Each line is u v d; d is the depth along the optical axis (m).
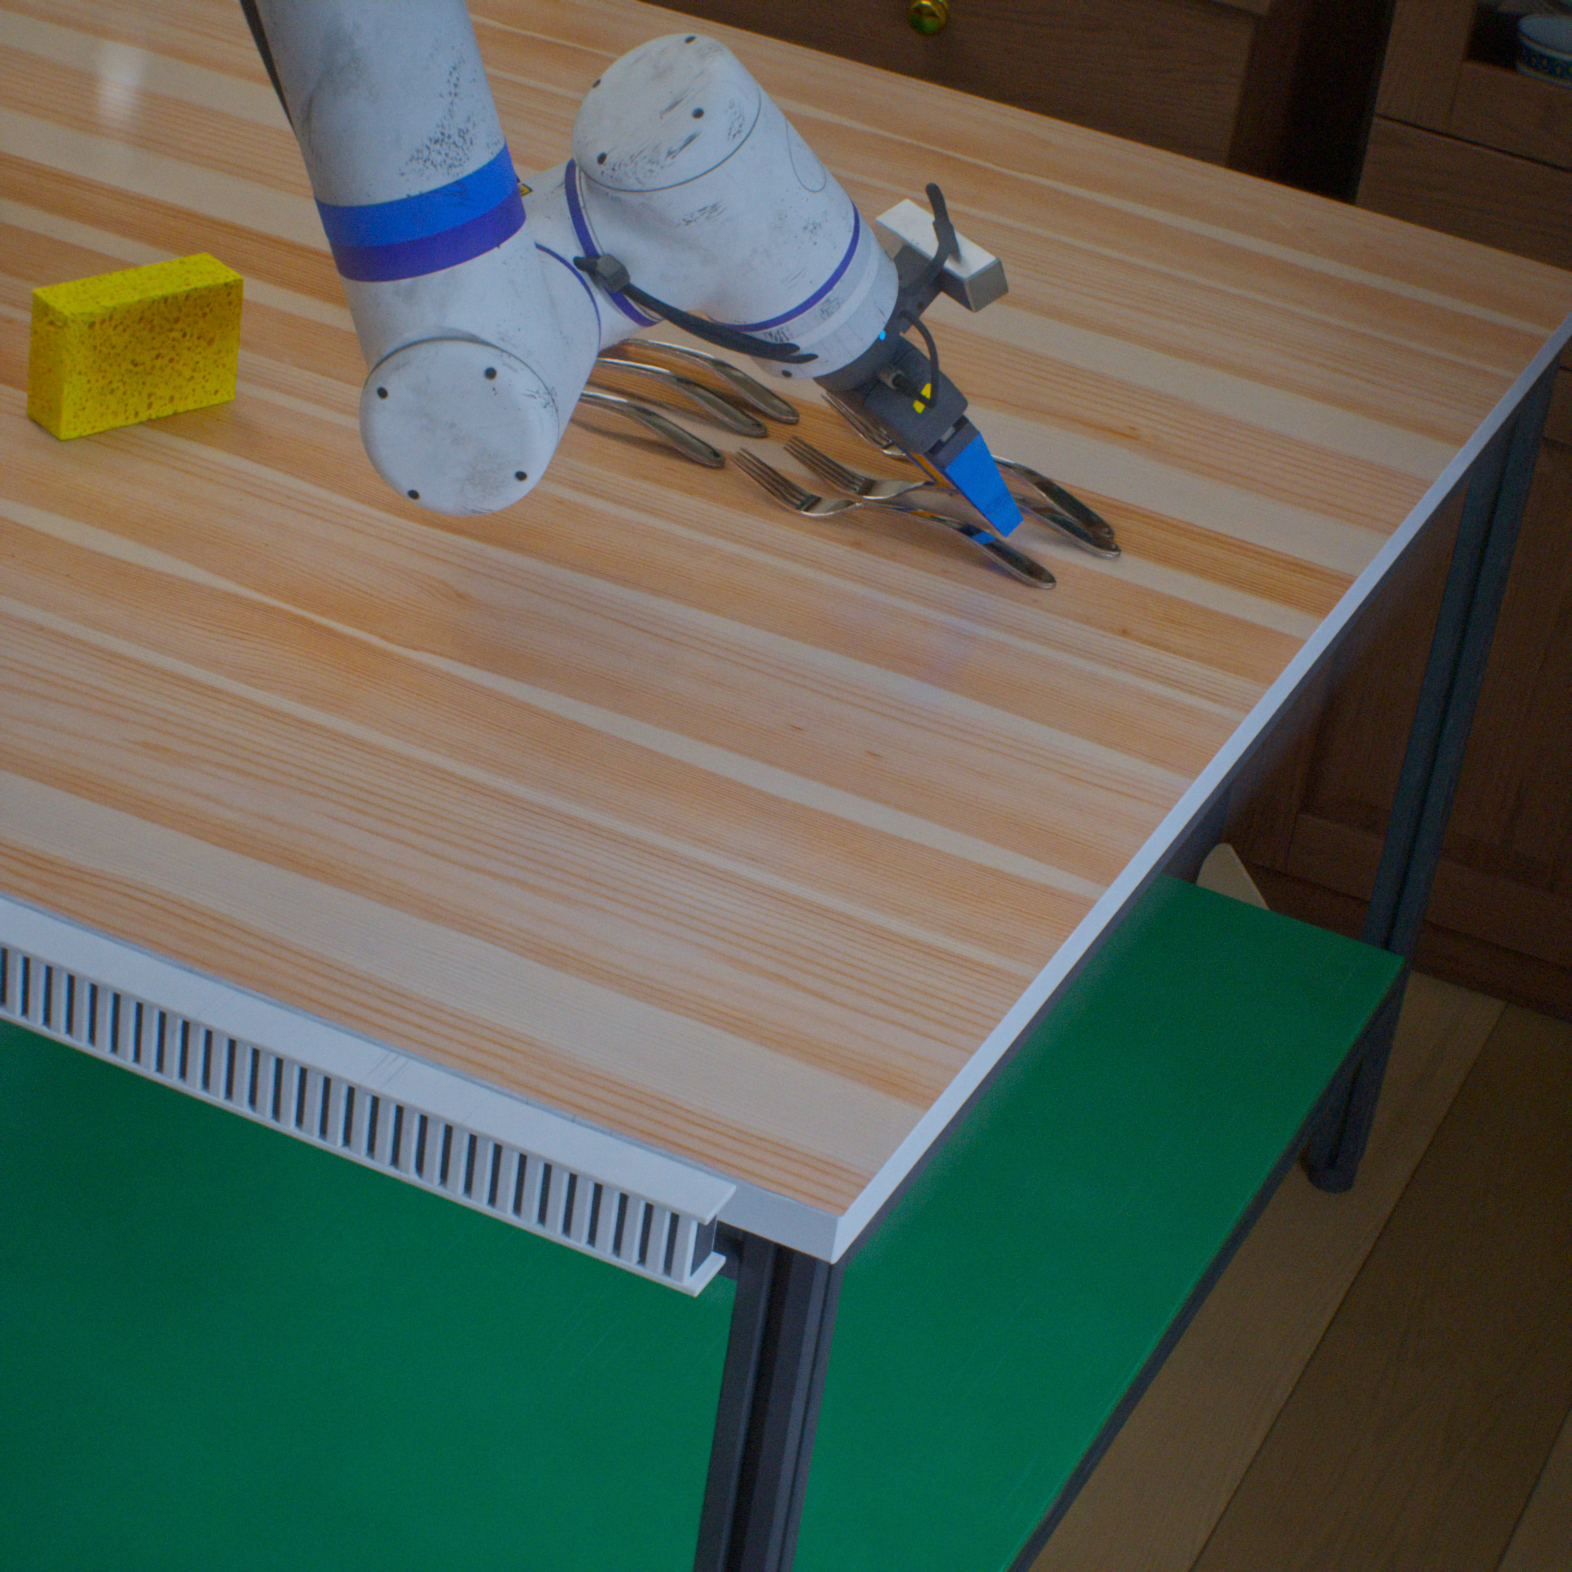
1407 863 3.020
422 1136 1.796
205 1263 2.539
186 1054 1.836
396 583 2.188
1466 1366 2.995
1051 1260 2.661
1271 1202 3.145
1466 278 2.768
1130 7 3.117
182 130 2.698
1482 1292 3.078
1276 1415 2.918
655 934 1.923
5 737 1.998
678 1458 2.439
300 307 2.477
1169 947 3.013
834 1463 2.454
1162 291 2.674
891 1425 2.492
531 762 2.045
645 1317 2.553
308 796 1.988
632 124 2.058
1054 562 2.312
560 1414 2.460
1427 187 3.098
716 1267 1.778
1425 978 3.458
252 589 2.161
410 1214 2.612
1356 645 3.303
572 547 2.250
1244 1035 2.923
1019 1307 2.612
